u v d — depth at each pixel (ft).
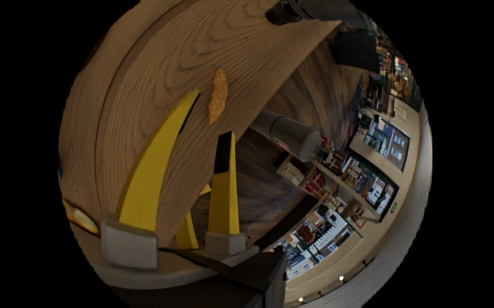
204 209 4.419
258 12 0.173
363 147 7.984
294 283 6.847
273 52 0.291
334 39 2.546
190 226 2.103
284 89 3.253
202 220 4.756
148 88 0.203
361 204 2.055
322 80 3.692
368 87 7.218
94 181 0.178
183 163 0.369
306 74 3.243
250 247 0.218
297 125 1.990
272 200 6.579
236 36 0.221
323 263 6.438
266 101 0.389
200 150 0.376
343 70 3.924
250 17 0.184
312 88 3.699
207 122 0.340
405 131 3.327
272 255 0.184
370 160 7.064
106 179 0.219
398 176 3.881
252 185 4.936
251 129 3.523
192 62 0.225
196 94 0.178
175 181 0.386
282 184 6.106
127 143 0.236
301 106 3.928
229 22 0.181
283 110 3.670
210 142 0.379
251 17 0.184
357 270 2.939
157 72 0.193
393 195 3.913
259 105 0.386
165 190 0.382
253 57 0.282
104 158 0.194
